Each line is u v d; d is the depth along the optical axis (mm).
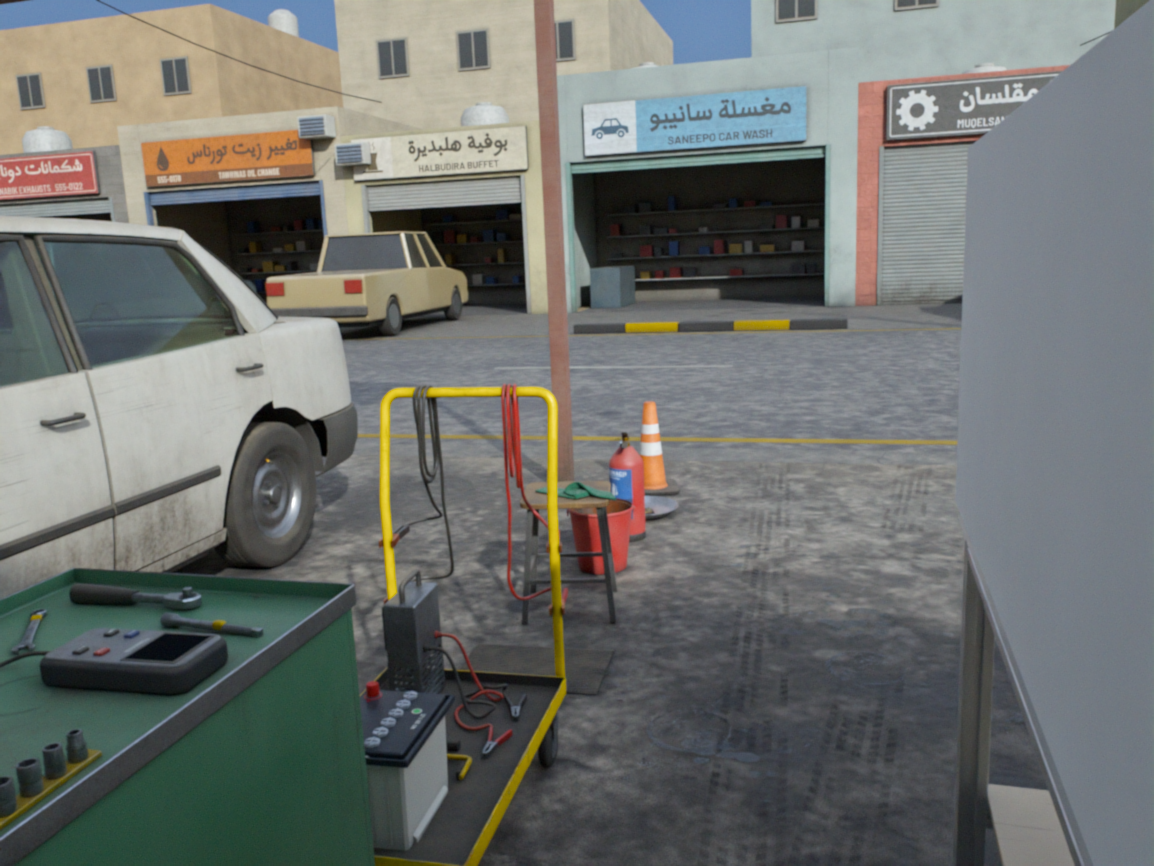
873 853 1922
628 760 2314
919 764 2239
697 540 4015
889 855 1914
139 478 3038
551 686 2363
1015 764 2222
